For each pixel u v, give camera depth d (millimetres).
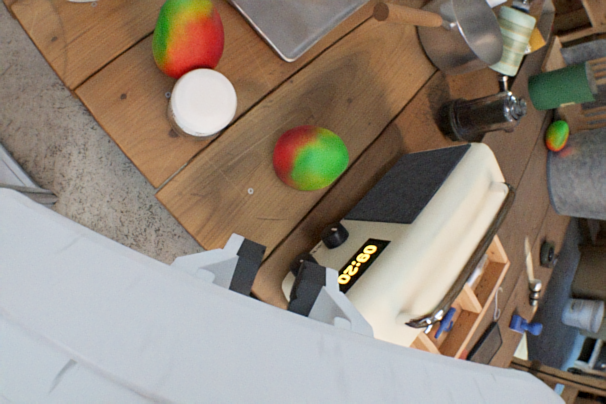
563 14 1859
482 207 312
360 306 246
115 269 72
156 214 1003
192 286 78
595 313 2132
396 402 64
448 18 430
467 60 456
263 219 371
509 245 659
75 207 889
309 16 402
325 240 337
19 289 53
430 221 282
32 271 59
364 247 303
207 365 59
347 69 430
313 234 399
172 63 282
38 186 754
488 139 627
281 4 384
